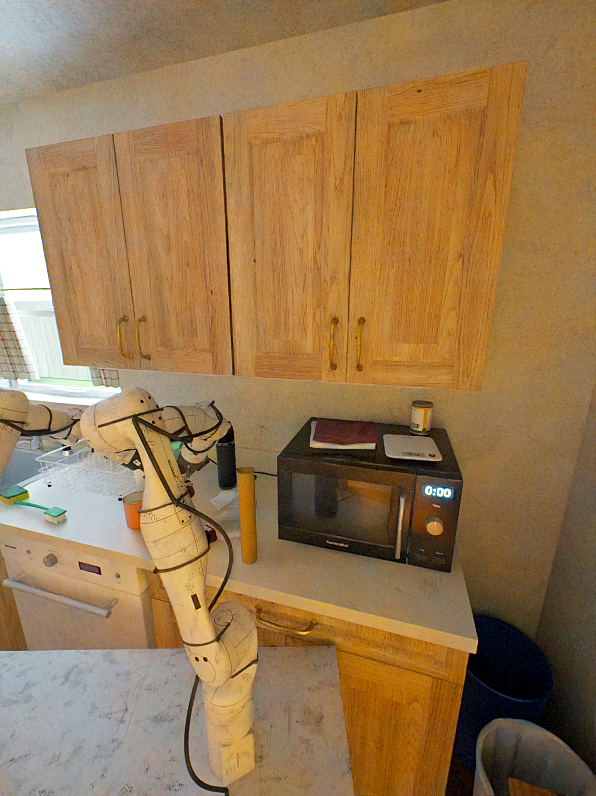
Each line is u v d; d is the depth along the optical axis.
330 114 0.821
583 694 1.012
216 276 1.007
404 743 0.925
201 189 0.956
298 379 1.015
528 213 1.023
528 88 0.953
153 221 1.025
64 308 1.200
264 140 0.879
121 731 0.707
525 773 0.963
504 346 1.129
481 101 0.734
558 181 0.984
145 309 1.106
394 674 0.875
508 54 0.947
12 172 1.511
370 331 0.920
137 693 0.777
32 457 1.689
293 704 0.756
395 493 0.895
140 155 0.982
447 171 0.783
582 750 0.996
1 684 0.796
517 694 1.297
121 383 1.632
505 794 0.995
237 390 1.460
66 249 1.142
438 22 0.973
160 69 1.223
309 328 0.969
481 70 0.721
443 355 0.889
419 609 0.815
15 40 1.097
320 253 0.914
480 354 0.857
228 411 1.499
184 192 0.973
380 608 0.818
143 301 1.101
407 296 0.873
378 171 0.821
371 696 0.917
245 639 0.583
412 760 0.939
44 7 0.977
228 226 0.960
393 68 1.029
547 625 1.261
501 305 1.102
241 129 0.886
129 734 0.702
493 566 1.328
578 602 1.075
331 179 0.855
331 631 0.909
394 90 0.773
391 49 1.019
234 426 1.509
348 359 0.956
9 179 1.525
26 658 0.855
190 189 0.968
